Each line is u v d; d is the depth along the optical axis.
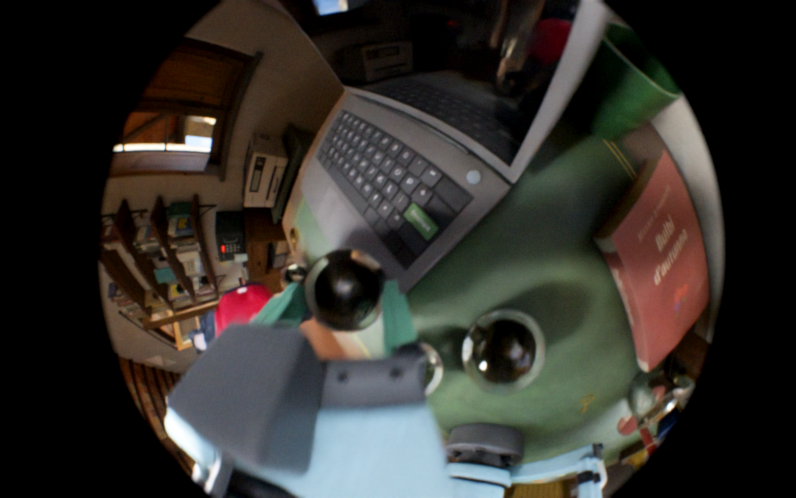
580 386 0.093
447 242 0.150
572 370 0.103
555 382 0.114
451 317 0.176
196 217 0.480
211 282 0.807
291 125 0.695
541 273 0.124
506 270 0.141
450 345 0.181
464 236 0.144
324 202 0.233
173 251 0.391
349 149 0.193
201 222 0.603
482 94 0.060
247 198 0.621
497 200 0.123
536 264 0.126
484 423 0.167
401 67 0.075
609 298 0.084
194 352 1.017
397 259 0.179
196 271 0.647
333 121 0.208
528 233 0.127
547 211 0.114
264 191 0.689
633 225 0.051
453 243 0.147
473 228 0.143
